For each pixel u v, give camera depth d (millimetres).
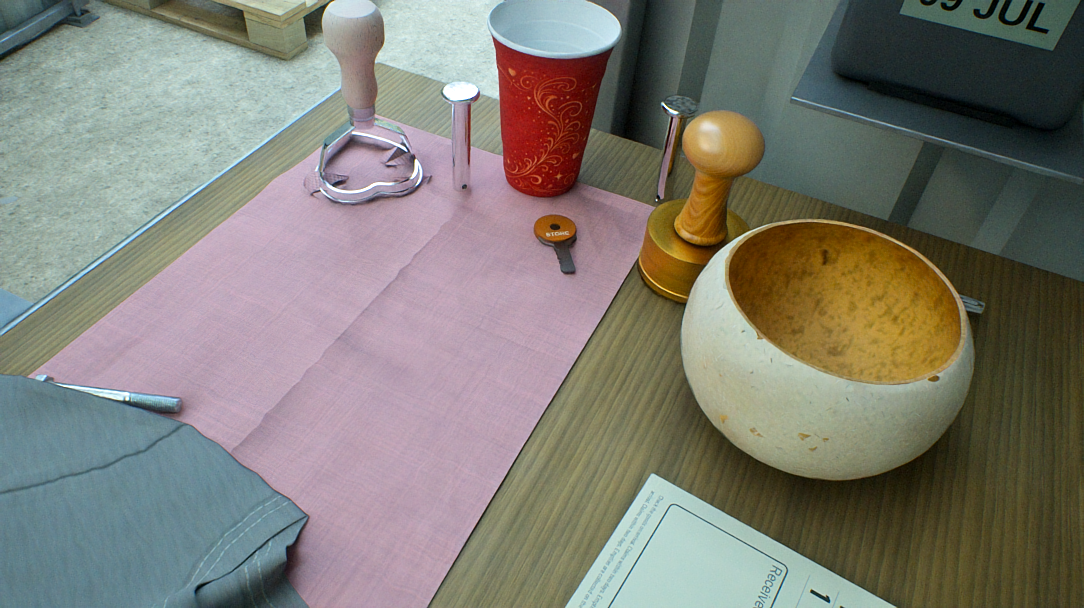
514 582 343
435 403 406
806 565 350
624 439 400
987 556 367
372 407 402
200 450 374
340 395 406
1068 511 387
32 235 1804
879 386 322
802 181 660
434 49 2544
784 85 621
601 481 381
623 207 533
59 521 345
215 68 2373
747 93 650
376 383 413
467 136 503
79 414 379
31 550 335
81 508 350
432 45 2562
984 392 438
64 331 426
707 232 455
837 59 422
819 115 619
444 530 356
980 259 521
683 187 556
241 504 356
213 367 413
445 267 479
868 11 400
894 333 416
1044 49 377
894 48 405
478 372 423
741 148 411
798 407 329
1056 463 407
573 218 521
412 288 464
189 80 2316
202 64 2384
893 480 393
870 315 424
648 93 671
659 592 336
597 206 532
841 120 614
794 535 368
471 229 506
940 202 636
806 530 370
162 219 496
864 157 624
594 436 400
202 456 372
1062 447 415
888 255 401
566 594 340
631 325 457
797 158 649
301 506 360
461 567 346
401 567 343
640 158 578
